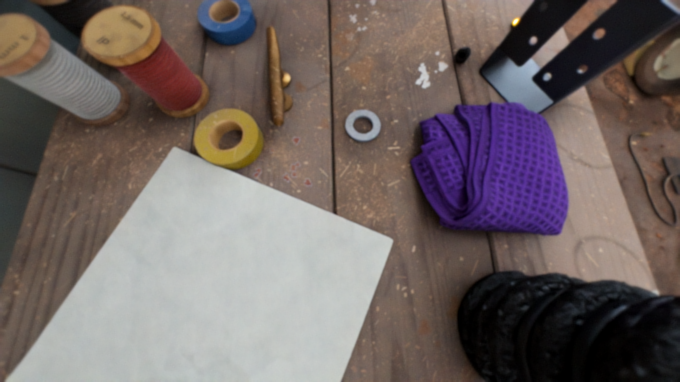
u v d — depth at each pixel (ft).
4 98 0.834
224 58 0.955
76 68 0.725
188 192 0.804
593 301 0.438
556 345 0.425
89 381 0.659
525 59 0.774
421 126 0.840
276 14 1.020
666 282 3.469
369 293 0.732
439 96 0.926
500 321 0.522
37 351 0.675
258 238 0.769
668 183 3.880
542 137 0.730
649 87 4.148
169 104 0.822
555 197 0.683
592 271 0.761
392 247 0.771
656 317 0.300
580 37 0.632
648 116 4.209
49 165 0.825
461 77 0.951
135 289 0.723
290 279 0.737
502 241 0.782
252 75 0.936
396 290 0.737
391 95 0.924
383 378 0.675
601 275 0.759
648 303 0.382
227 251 0.756
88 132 0.860
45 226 0.770
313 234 0.775
